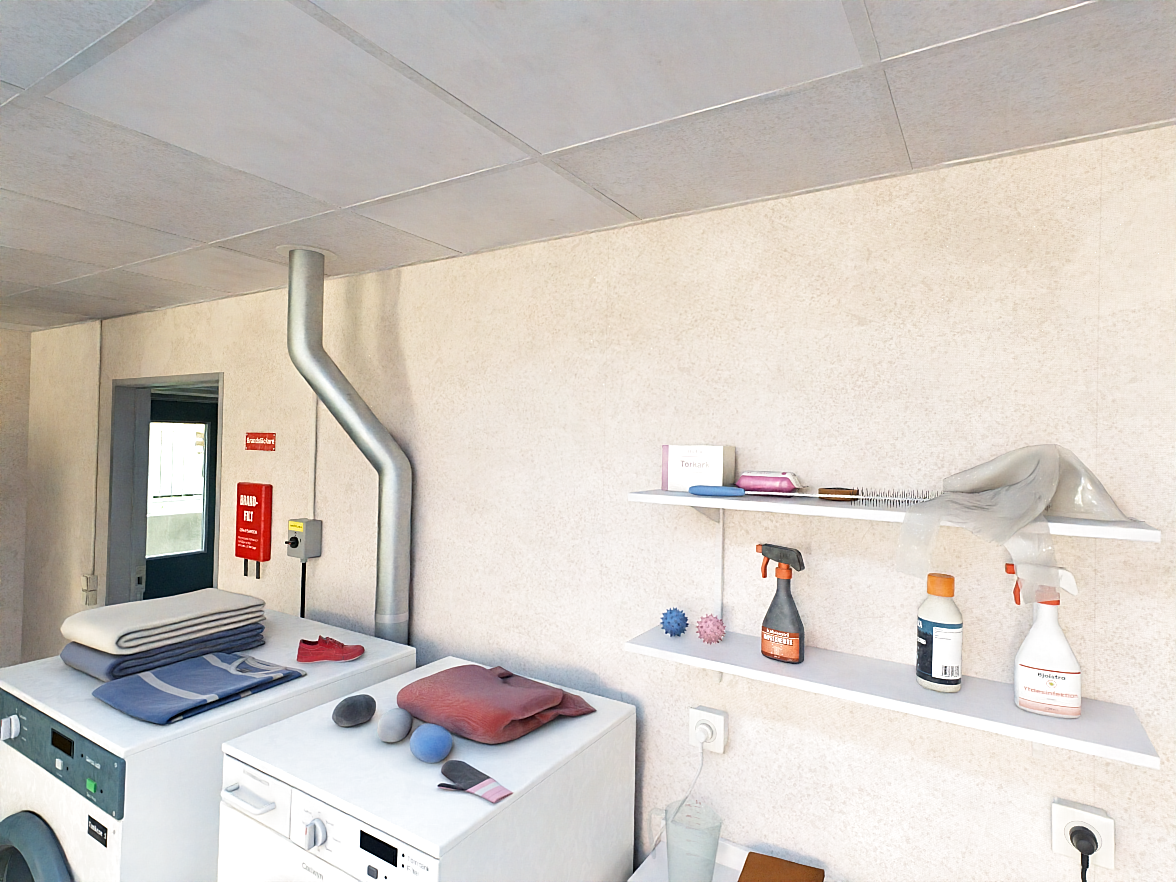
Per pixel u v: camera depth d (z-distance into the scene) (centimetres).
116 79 102.9
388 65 96.4
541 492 178.1
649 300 161.5
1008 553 120.6
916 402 129.2
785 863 134.7
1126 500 111.8
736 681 147.7
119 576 318.0
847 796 134.7
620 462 165.0
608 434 167.1
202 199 154.2
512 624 182.6
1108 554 113.0
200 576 491.6
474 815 106.7
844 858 134.8
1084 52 90.8
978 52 91.0
